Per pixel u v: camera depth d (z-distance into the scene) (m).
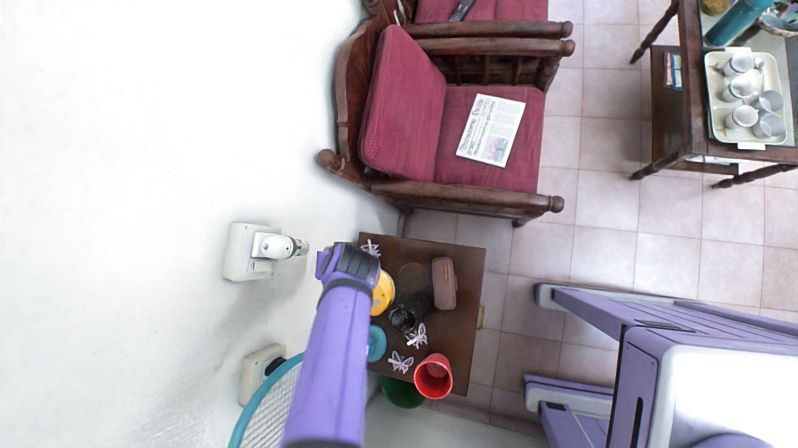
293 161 0.560
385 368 0.785
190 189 0.353
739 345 0.343
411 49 0.762
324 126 0.651
